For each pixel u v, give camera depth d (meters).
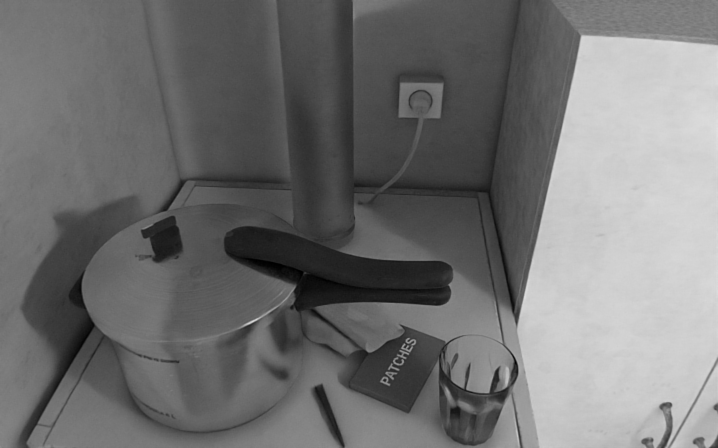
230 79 1.012
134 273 0.594
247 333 0.570
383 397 0.684
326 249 0.636
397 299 0.635
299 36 0.737
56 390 0.705
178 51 0.990
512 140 0.904
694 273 0.740
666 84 0.600
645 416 0.913
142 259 0.605
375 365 0.722
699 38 0.587
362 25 0.939
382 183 1.109
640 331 0.806
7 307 0.635
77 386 0.711
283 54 0.773
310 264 0.611
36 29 0.659
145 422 0.668
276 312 0.587
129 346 0.561
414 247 0.943
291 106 0.806
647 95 0.610
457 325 0.796
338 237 0.925
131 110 0.922
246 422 0.665
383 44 0.953
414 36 0.942
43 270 0.704
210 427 0.643
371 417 0.674
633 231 0.711
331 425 0.665
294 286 0.609
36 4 0.654
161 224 0.613
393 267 0.632
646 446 0.937
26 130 0.656
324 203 0.882
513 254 0.856
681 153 0.645
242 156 1.100
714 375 0.848
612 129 0.636
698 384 0.862
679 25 0.623
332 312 0.777
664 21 0.634
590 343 0.828
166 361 0.580
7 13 0.602
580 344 0.830
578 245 0.730
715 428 0.922
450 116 1.017
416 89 0.956
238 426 0.664
